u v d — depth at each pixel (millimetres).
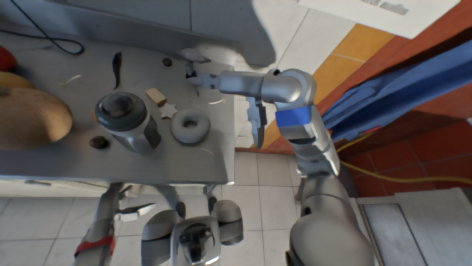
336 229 150
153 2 372
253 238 1081
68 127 281
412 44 473
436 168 975
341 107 750
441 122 920
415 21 304
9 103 223
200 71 473
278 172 1365
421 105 762
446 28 431
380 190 1267
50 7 367
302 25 421
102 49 426
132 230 952
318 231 151
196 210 1082
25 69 349
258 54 501
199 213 1078
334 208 180
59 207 925
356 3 277
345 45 475
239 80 227
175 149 341
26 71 347
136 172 302
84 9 373
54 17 386
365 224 759
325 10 286
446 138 947
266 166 1366
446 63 480
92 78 377
